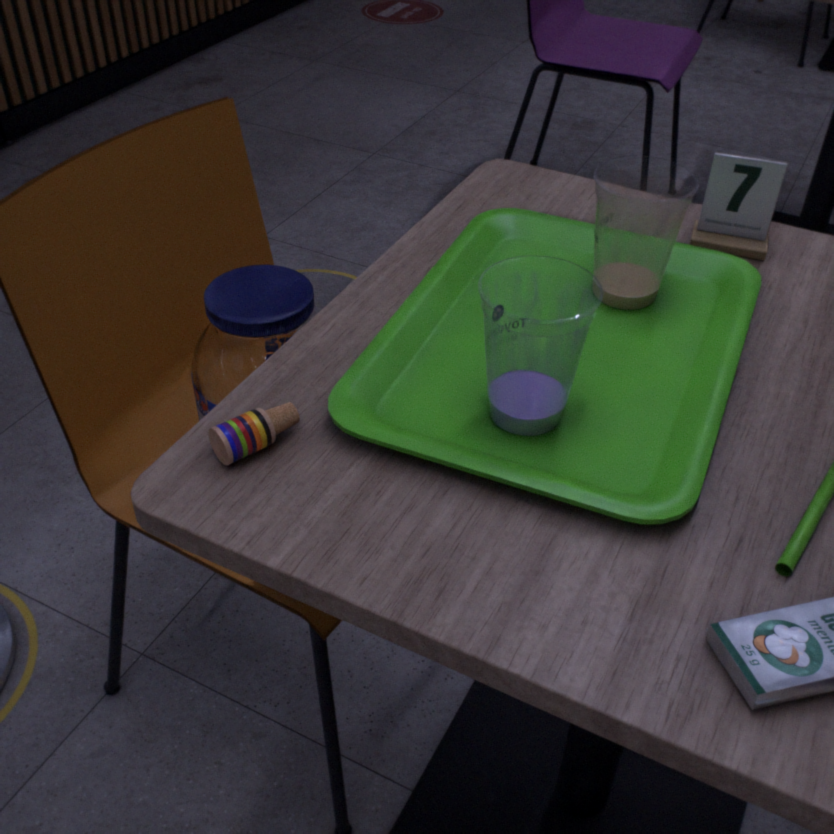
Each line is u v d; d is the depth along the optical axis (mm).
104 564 1614
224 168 1177
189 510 696
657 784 1307
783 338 881
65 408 1039
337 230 2524
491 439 757
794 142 3021
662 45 2373
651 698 580
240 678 1445
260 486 716
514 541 678
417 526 688
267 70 3424
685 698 580
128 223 1091
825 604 621
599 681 589
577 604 635
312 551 667
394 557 664
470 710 1391
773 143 3012
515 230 1011
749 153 2950
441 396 798
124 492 1105
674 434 762
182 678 1443
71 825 1263
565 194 1099
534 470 705
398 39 3709
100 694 1418
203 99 3203
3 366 2037
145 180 1097
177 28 3404
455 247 956
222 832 1260
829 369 845
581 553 670
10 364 2043
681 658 603
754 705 567
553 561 664
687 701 579
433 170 2816
